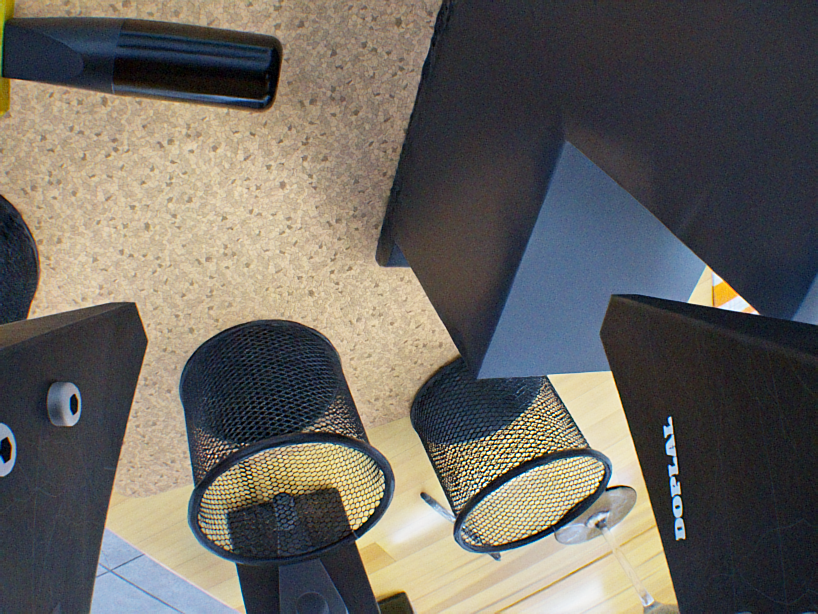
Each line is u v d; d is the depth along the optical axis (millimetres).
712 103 156
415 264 310
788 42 134
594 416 518
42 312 310
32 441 81
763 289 144
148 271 319
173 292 330
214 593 502
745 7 144
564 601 722
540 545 617
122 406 117
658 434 109
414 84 308
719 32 152
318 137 309
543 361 268
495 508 550
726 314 101
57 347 91
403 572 566
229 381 328
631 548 694
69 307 314
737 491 82
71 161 274
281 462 396
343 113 306
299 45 280
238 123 292
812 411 67
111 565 1941
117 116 270
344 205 334
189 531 447
